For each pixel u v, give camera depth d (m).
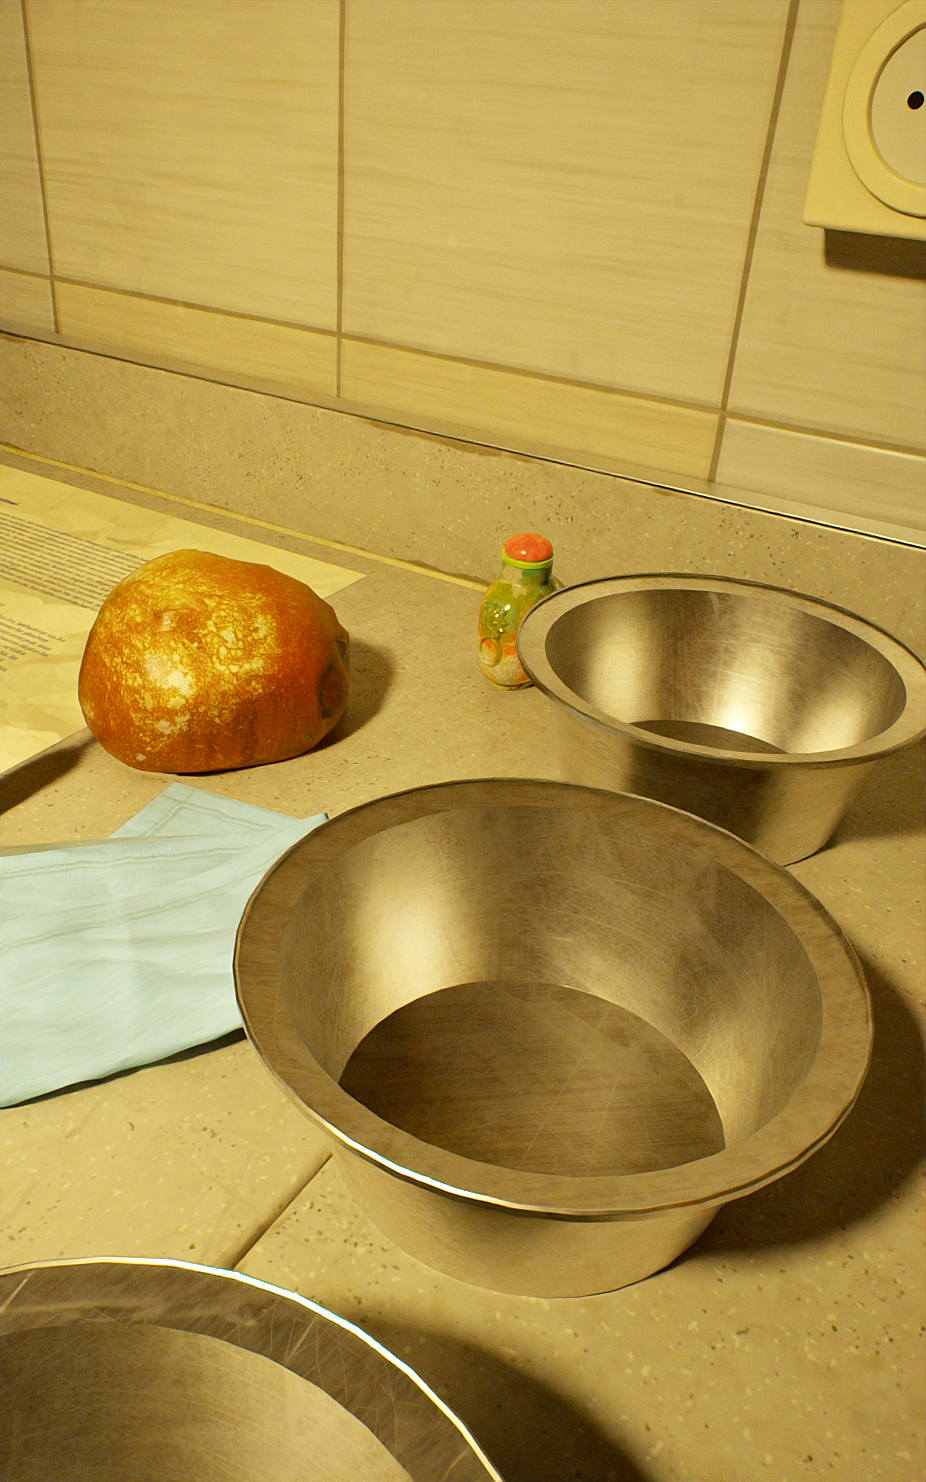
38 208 0.657
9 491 0.659
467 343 0.553
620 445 0.534
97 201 0.634
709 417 0.508
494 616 0.468
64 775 0.418
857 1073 0.242
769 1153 0.224
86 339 0.678
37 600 0.539
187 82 0.575
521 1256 0.240
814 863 0.398
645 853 0.318
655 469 0.530
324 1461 0.183
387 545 0.600
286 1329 0.188
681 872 0.313
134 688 0.405
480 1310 0.251
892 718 0.398
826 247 0.457
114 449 0.674
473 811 0.321
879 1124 0.302
